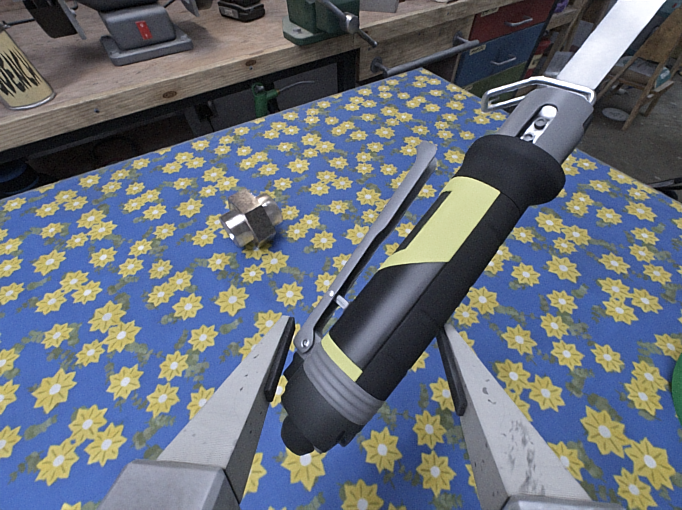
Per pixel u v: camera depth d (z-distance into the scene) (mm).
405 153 482
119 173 460
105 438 248
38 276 347
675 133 1999
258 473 233
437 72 1128
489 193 93
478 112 556
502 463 63
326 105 578
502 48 1119
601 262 349
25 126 491
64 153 800
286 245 370
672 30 1642
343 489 226
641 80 1892
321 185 437
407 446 242
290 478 231
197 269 350
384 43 804
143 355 290
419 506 220
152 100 569
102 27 739
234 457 66
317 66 756
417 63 824
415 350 91
